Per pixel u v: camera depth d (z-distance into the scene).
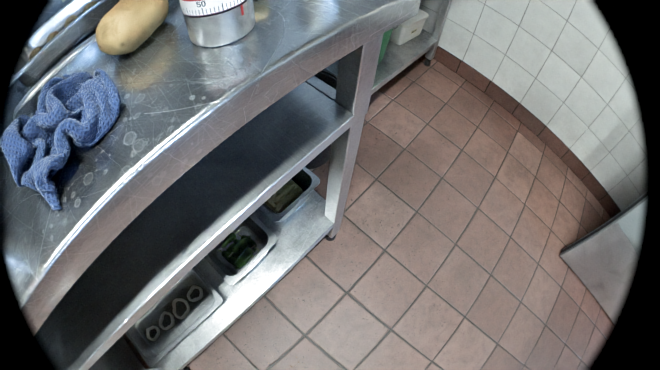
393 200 1.148
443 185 1.187
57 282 0.140
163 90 0.199
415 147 1.274
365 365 0.851
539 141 1.343
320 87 0.489
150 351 0.645
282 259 0.829
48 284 0.132
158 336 0.681
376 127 1.320
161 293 0.332
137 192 0.177
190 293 0.754
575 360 0.752
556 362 0.774
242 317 0.921
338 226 0.963
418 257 1.040
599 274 0.814
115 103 0.179
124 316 0.298
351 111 0.466
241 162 0.415
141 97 0.196
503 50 1.202
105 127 0.174
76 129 0.149
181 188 0.392
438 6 1.309
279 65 0.215
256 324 0.912
